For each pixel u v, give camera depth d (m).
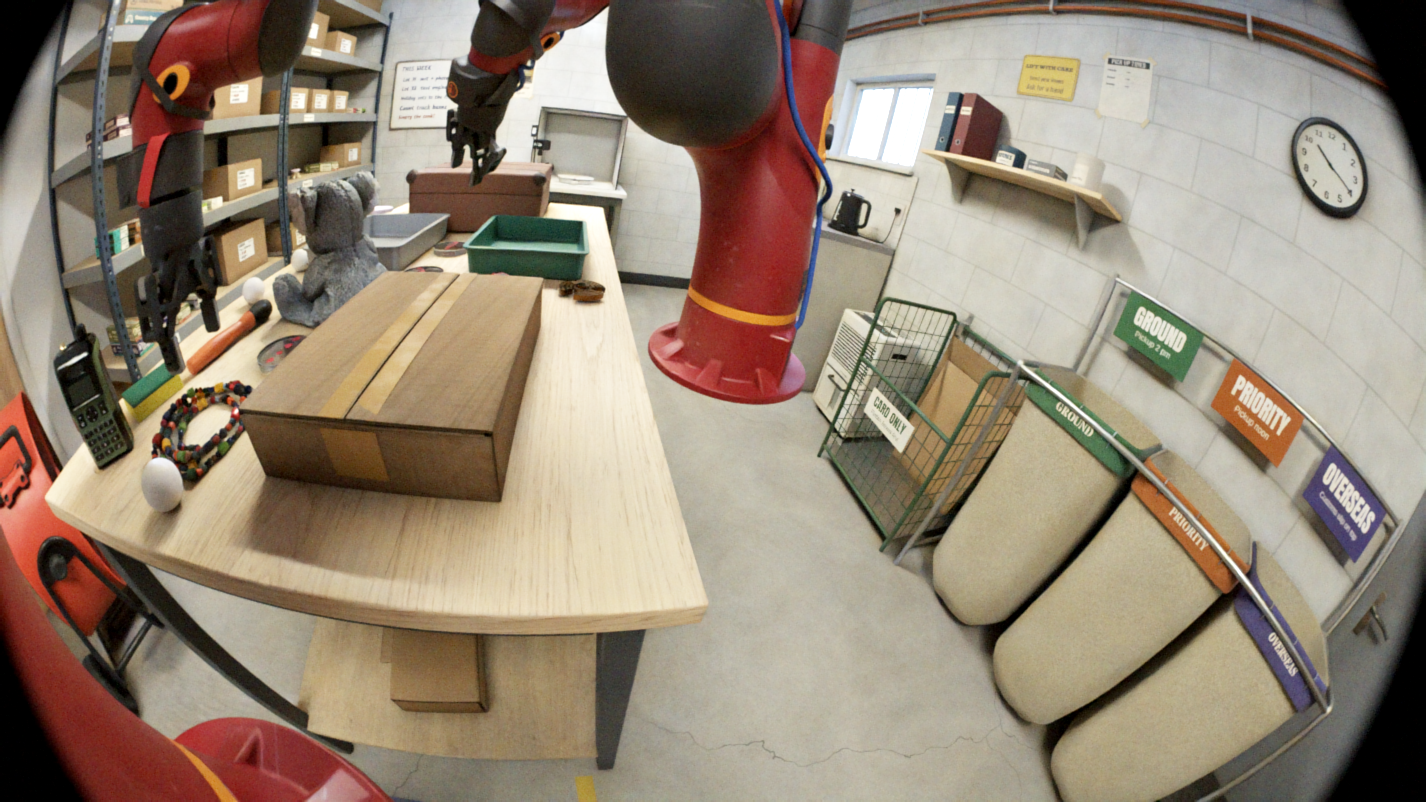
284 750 0.080
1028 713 0.758
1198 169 0.566
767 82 0.237
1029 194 1.263
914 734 0.826
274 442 0.203
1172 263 0.738
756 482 1.663
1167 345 0.752
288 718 0.336
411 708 0.503
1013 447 1.002
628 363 0.494
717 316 0.462
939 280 1.786
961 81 1.475
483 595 0.215
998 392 1.427
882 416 1.489
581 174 2.777
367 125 2.084
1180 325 0.703
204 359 0.265
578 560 0.257
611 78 0.236
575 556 0.259
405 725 0.486
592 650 0.755
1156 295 0.811
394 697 0.480
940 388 1.699
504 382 0.293
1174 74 0.518
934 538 1.393
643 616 0.239
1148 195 0.777
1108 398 0.967
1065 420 0.834
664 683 0.907
